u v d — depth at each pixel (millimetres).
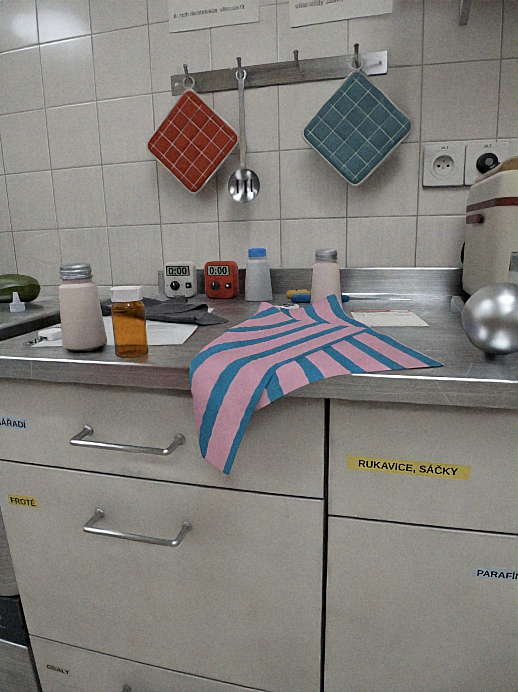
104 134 1100
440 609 522
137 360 532
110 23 1031
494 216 678
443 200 952
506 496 471
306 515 535
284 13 939
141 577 624
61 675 724
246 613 593
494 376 438
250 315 805
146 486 583
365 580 537
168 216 1111
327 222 1022
